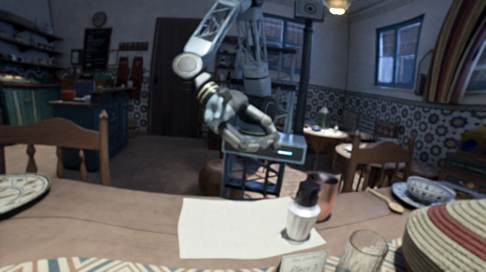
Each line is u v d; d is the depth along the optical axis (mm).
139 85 3630
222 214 496
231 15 623
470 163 1483
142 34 3507
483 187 1423
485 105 1723
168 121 3911
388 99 3014
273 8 3770
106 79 3268
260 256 360
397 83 2843
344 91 4326
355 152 747
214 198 569
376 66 3356
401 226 435
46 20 3037
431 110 2164
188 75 517
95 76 3196
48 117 2863
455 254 219
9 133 536
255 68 879
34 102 2578
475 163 1459
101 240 321
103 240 323
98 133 605
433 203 518
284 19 3897
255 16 774
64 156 1941
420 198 525
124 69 3533
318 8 901
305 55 1009
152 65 3648
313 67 4121
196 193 2051
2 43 2504
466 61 1736
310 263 304
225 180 1210
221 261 340
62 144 576
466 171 1500
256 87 934
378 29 3188
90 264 265
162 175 2333
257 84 921
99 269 260
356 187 2253
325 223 477
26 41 2755
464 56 1759
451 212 257
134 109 3759
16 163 1906
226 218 481
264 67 901
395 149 784
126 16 3370
